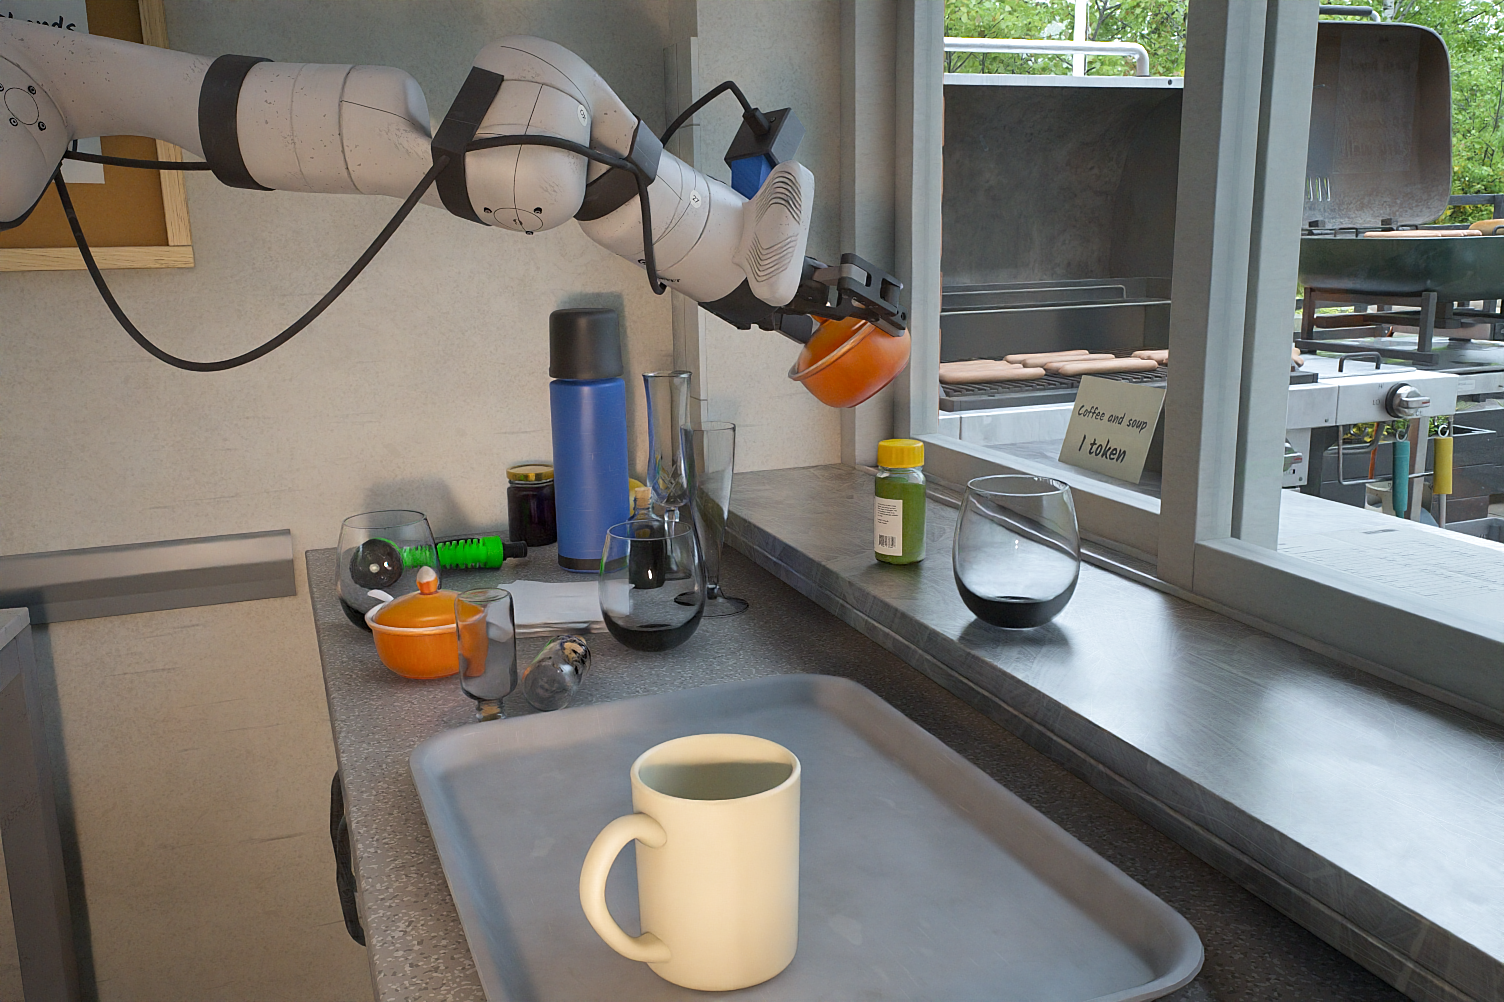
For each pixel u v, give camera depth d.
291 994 1.532
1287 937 0.640
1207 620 0.925
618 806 0.784
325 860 1.515
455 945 0.645
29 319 1.300
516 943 0.638
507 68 0.699
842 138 1.452
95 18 1.263
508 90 0.695
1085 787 0.808
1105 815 0.770
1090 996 0.588
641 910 0.609
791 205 0.802
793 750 0.862
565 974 0.612
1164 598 0.979
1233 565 0.930
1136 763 0.708
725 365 1.466
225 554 1.390
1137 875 0.700
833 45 1.438
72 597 1.351
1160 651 0.862
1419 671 0.787
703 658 1.056
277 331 1.384
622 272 1.504
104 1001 1.457
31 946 1.235
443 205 0.726
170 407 1.361
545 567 1.343
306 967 1.532
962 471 1.367
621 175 0.743
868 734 0.883
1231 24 0.890
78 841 1.414
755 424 1.493
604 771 0.835
